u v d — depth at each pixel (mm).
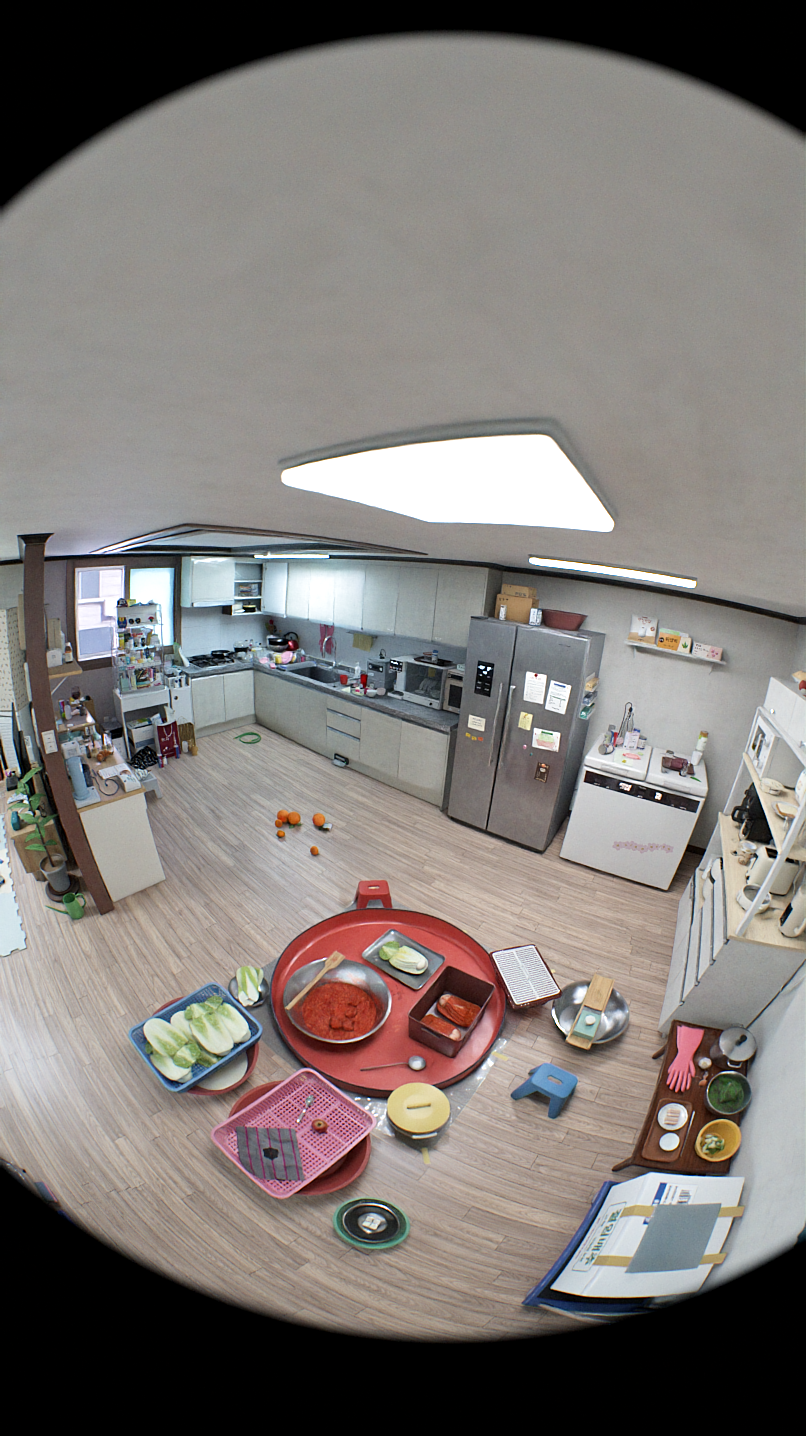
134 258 85
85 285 84
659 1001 1644
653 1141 672
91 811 1657
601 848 2824
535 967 1766
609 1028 1497
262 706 4878
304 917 2167
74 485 561
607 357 236
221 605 4457
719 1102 729
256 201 77
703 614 2826
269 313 194
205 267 122
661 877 2596
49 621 1568
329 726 4239
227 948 1774
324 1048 1322
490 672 3038
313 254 135
